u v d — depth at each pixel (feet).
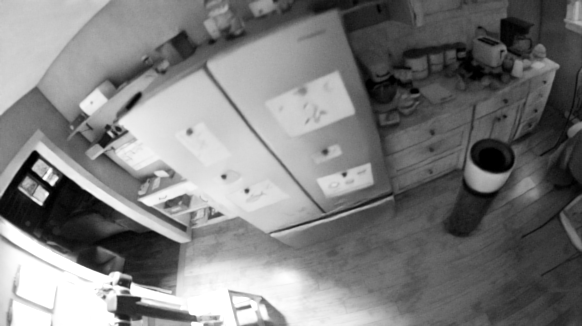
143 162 6.018
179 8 3.534
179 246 7.494
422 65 4.814
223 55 2.103
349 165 3.678
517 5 4.393
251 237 6.916
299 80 2.473
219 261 6.535
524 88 4.091
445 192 5.821
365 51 4.645
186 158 2.928
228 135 2.806
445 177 6.148
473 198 3.435
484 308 3.240
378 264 5.077
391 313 4.027
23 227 6.994
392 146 4.521
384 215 5.387
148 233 8.569
